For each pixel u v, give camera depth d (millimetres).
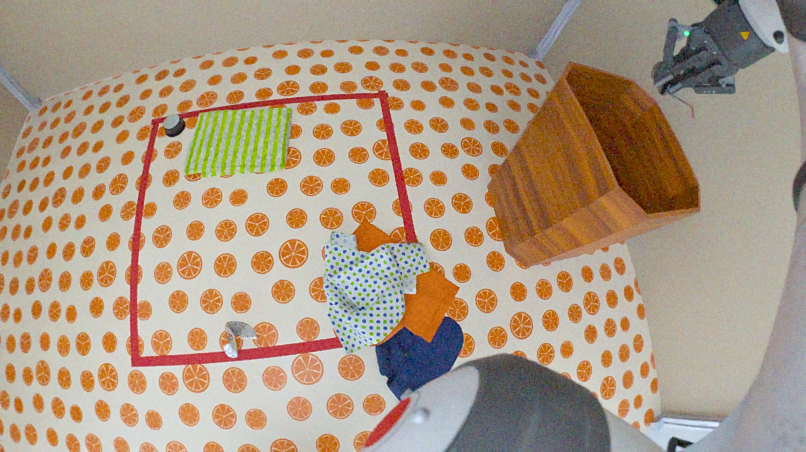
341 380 530
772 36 120
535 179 524
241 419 471
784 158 289
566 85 394
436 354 572
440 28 843
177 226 571
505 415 64
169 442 422
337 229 629
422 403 85
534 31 869
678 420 508
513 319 622
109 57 607
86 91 642
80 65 576
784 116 272
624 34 606
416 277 614
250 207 614
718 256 464
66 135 584
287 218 619
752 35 139
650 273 669
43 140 563
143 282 518
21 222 478
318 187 653
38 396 365
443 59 868
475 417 67
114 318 479
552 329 628
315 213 633
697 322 517
